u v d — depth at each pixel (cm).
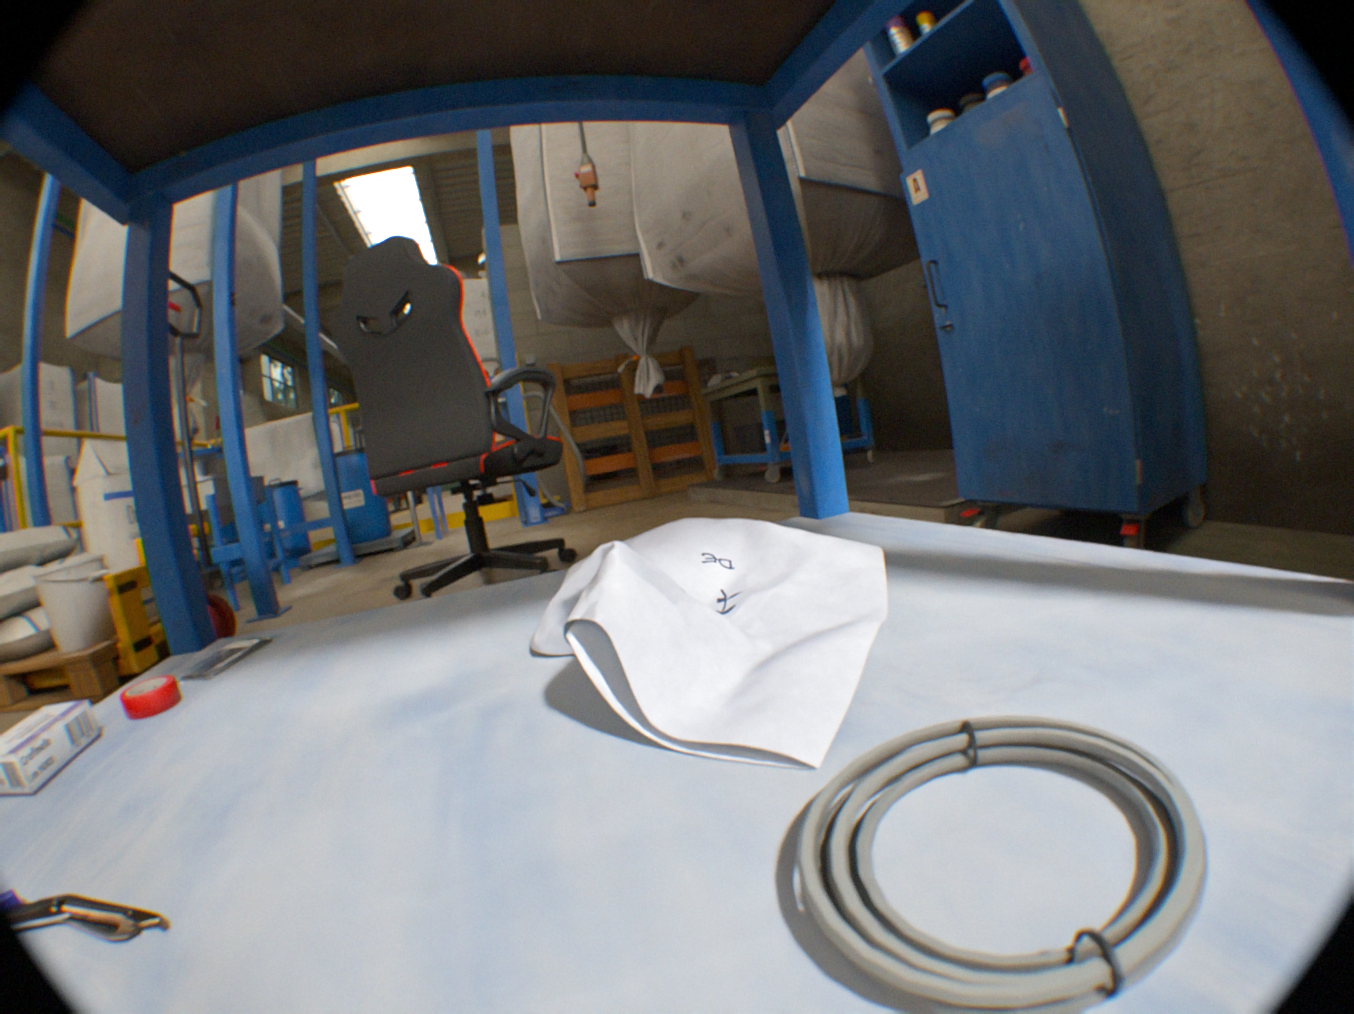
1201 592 21.6
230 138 40.8
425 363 144.5
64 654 84.7
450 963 10.7
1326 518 60.2
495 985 10.0
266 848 15.0
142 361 40.8
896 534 51.9
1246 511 82.5
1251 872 6.2
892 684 23.2
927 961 8.0
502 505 415.8
